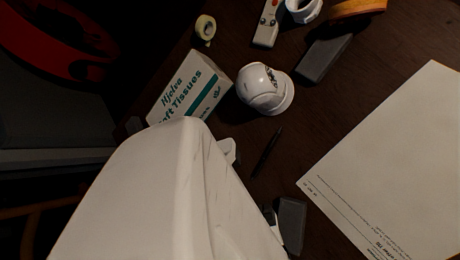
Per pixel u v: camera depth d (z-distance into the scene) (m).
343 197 0.422
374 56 0.407
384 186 0.391
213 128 0.582
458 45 0.357
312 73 0.435
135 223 0.058
